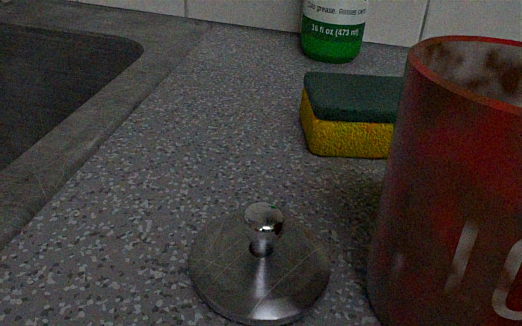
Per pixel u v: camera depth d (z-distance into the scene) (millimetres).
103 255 203
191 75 400
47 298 180
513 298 143
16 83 507
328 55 453
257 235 187
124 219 225
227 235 209
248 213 192
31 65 495
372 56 494
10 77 505
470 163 133
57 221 220
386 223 172
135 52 461
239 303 178
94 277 192
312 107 292
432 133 142
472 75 190
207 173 267
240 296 179
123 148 283
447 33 520
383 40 535
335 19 436
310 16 450
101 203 235
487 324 150
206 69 416
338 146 292
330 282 201
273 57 463
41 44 484
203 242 205
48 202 232
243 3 543
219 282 185
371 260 190
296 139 314
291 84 403
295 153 297
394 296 172
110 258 202
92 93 496
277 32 545
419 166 149
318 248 209
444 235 146
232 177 266
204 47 471
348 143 291
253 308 176
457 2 505
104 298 183
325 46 450
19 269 192
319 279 192
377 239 182
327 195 258
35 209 224
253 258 196
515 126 122
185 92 367
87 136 284
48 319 172
